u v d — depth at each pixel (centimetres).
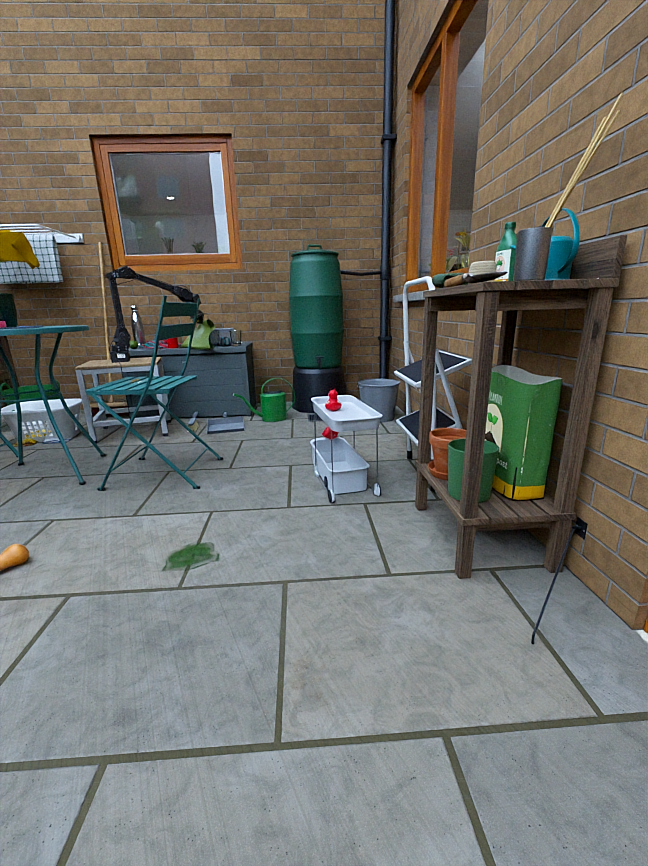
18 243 266.0
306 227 307.8
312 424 276.9
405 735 73.8
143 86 275.6
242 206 301.0
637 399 91.0
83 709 80.4
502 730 74.1
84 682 86.3
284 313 325.9
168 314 163.2
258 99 281.5
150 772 68.9
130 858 58.1
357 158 295.8
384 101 280.0
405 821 61.3
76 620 104.1
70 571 124.3
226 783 67.0
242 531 143.9
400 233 287.1
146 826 61.7
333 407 171.3
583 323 98.4
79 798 65.4
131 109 279.1
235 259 315.6
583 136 104.0
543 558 123.6
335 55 276.4
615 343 96.6
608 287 92.5
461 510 110.9
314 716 77.5
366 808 63.0
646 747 70.4
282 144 290.5
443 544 132.5
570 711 76.9
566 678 83.7
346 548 131.7
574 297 96.5
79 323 319.3
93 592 114.7
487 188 156.4
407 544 133.2
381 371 336.6
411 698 80.4
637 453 91.6
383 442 235.4
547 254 91.0
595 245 96.5
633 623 94.9
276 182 297.5
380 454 216.2
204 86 277.5
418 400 261.4
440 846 58.3
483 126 157.3
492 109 149.8
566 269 99.5
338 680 84.8
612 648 90.8
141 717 78.4
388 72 273.7
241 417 284.8
